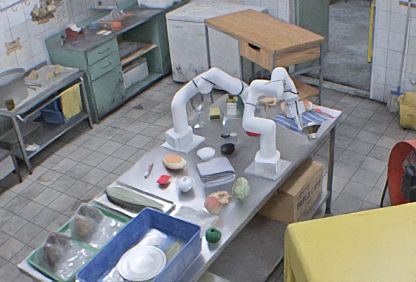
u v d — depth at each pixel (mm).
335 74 5467
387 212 1701
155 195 2589
